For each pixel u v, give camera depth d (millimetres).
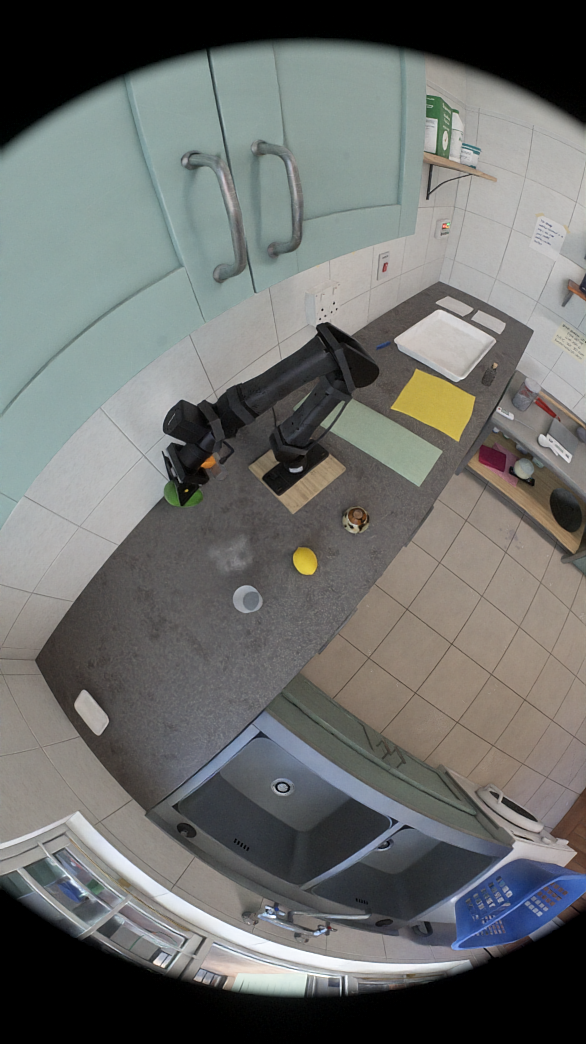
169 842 399
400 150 175
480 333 978
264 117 77
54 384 164
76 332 157
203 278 205
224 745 557
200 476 596
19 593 504
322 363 457
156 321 205
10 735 325
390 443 813
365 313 989
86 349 170
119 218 109
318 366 462
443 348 977
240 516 768
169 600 696
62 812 259
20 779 242
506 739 1145
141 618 681
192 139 75
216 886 308
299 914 254
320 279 693
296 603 680
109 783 471
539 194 413
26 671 560
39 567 538
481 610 1454
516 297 995
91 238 106
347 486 781
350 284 799
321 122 103
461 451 804
